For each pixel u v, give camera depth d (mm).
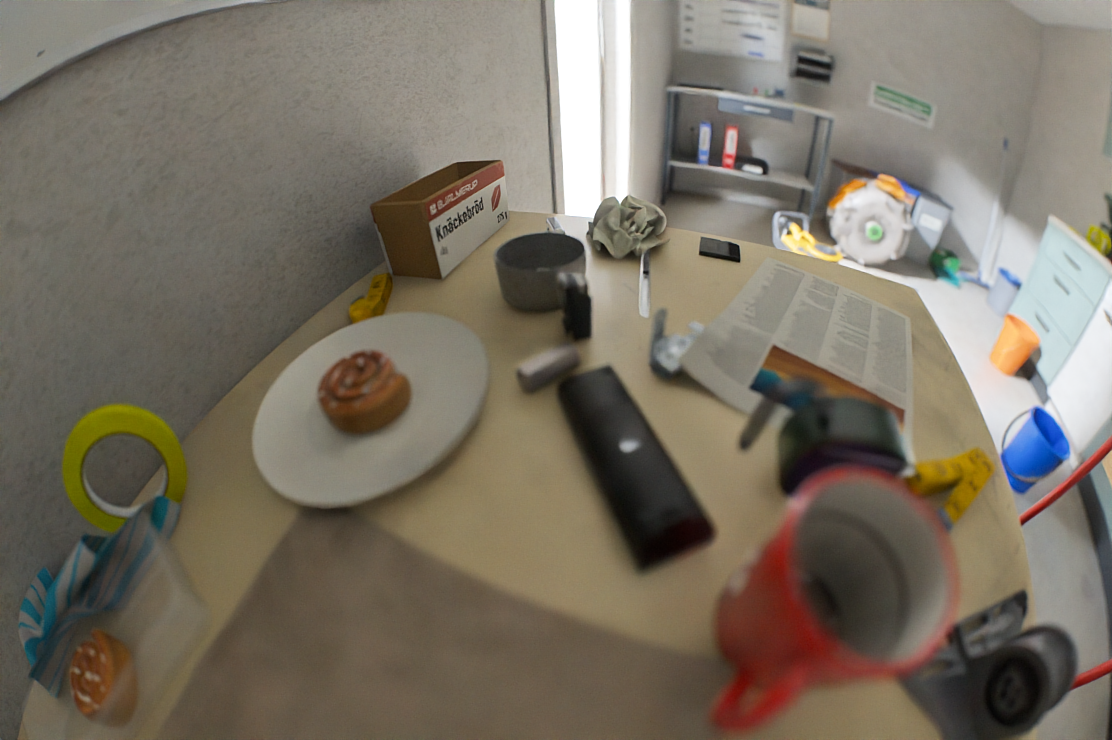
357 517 222
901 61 1495
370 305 372
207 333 289
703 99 2431
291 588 183
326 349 332
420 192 469
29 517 102
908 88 1604
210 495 229
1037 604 480
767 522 208
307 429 273
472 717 140
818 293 393
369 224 466
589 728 136
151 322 227
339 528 216
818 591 166
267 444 248
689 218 2513
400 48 390
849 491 130
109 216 160
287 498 232
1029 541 642
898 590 113
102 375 185
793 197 2655
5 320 81
